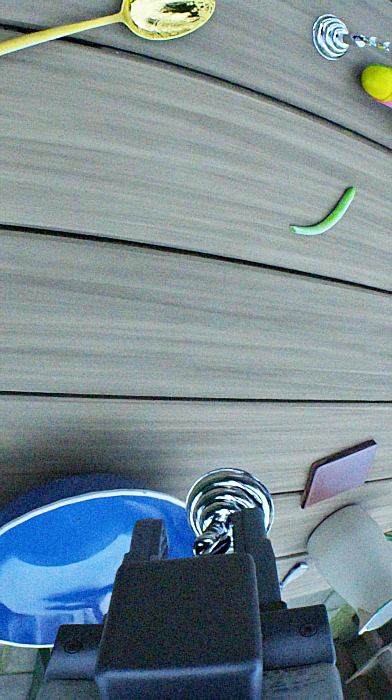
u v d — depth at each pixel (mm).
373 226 429
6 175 343
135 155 354
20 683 2224
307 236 419
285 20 317
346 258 441
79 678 112
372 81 330
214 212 390
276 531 642
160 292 416
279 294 443
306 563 713
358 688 2705
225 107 347
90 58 312
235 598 99
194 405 486
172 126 348
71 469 492
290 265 430
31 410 446
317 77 345
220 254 412
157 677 86
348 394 537
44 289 392
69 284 395
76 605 564
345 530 626
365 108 366
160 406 476
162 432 494
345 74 347
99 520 533
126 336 430
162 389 467
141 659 90
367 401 564
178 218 386
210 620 95
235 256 415
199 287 421
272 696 92
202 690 85
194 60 325
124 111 336
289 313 457
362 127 375
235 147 365
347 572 597
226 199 386
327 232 421
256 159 373
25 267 380
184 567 112
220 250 408
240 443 530
